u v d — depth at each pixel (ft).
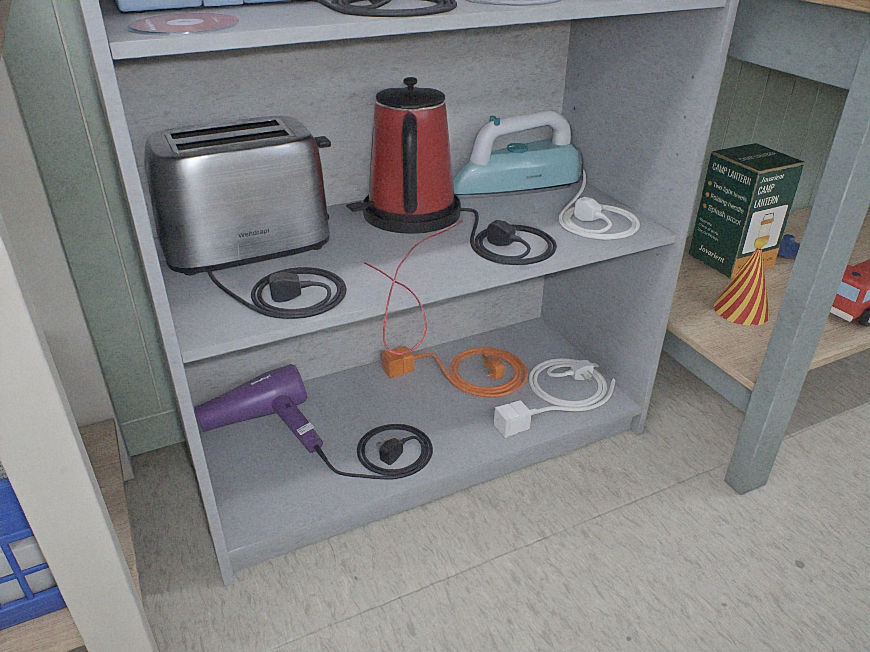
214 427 4.465
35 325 2.135
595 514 4.276
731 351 4.373
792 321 3.738
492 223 3.860
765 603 3.757
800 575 3.908
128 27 2.536
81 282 3.949
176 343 2.967
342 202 4.398
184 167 3.306
